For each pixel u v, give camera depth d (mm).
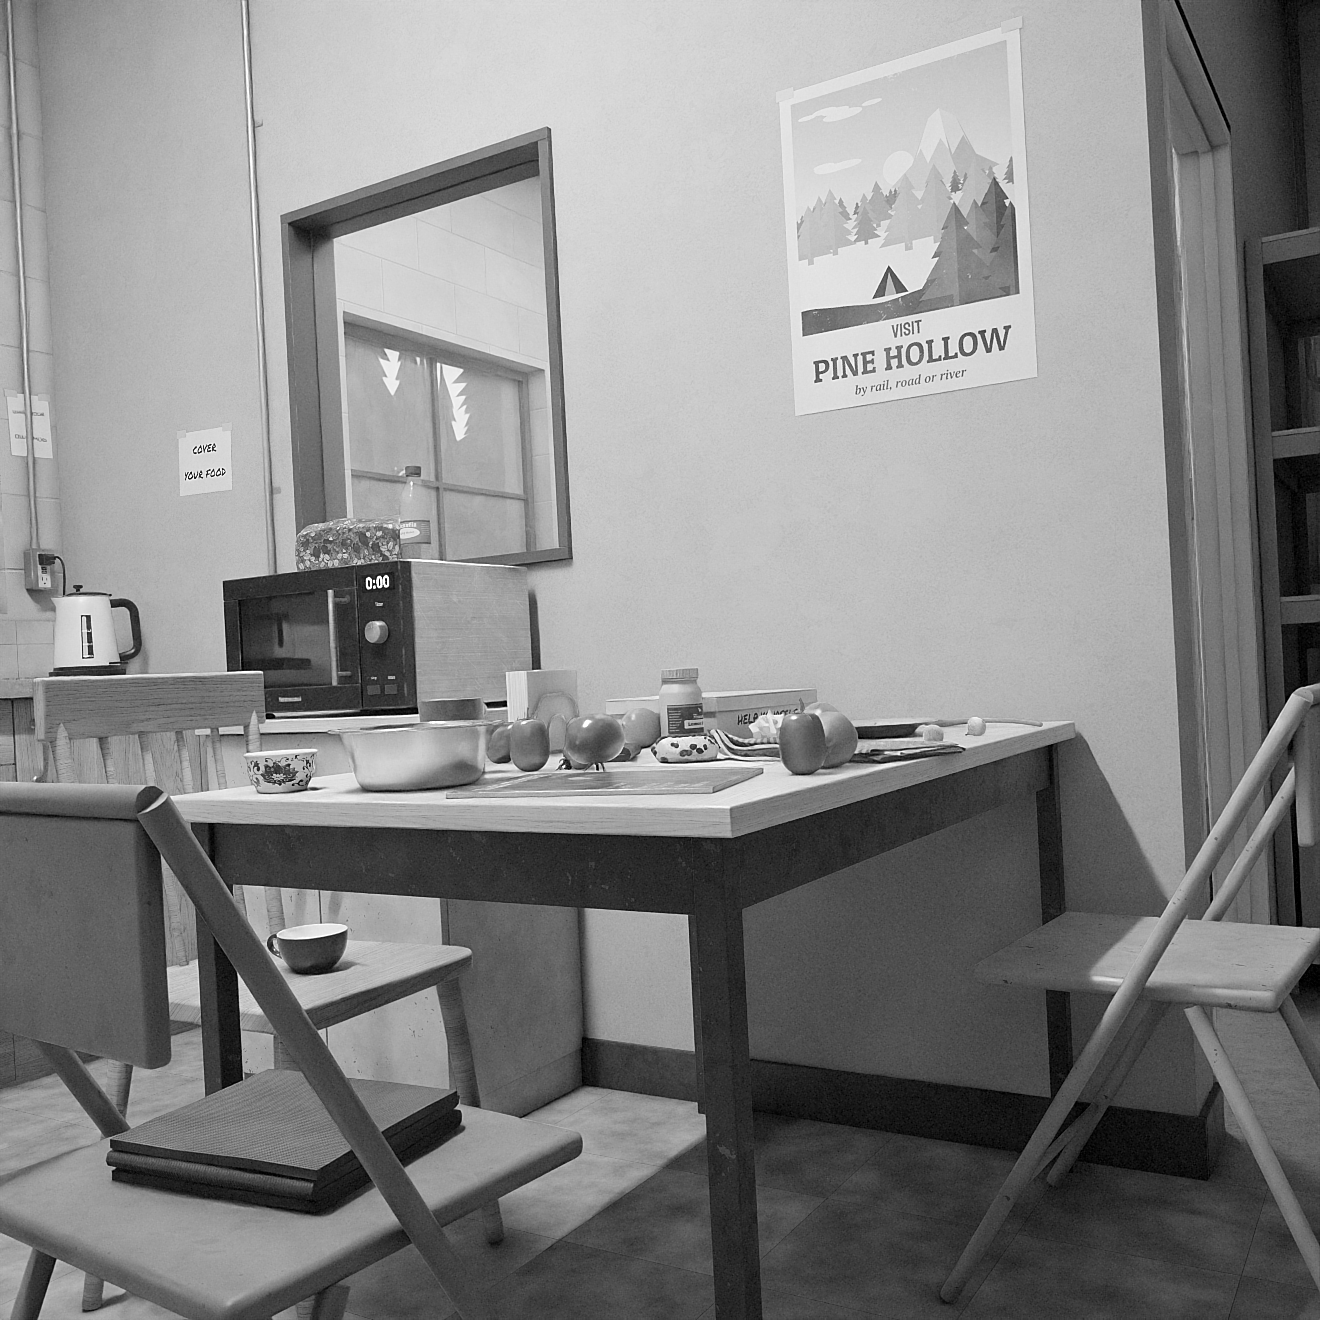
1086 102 2074
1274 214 3810
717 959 1116
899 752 1446
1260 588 3072
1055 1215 1915
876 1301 1686
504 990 2433
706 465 2464
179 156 3244
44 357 3523
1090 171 2073
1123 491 2061
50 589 3458
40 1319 1748
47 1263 1107
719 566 2455
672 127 2482
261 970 833
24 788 864
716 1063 1119
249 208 3113
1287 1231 1823
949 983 2237
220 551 3202
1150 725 2049
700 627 2481
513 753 1577
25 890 877
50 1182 1066
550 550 2646
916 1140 2243
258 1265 893
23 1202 1026
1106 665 2082
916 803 1542
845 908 2337
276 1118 1095
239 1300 846
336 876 1367
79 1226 974
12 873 887
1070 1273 1734
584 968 2649
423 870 1302
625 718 1940
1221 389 2936
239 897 2010
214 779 2601
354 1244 924
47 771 2818
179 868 794
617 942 2603
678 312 2487
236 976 1489
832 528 2329
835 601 2330
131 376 3367
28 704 2830
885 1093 2291
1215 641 2969
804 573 2361
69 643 3157
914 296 2234
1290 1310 1607
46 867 859
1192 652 2197
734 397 2428
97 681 1840
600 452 2592
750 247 2401
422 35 2809
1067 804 2122
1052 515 2121
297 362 3034
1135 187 2038
